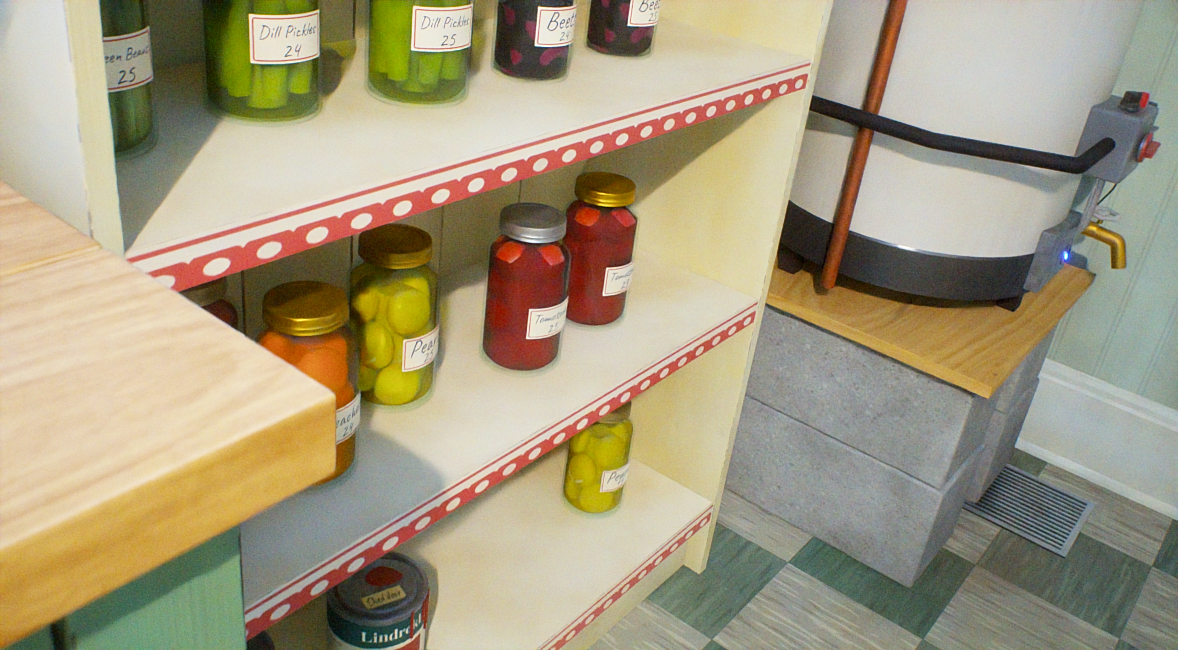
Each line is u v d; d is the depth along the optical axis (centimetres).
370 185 72.7
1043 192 145.2
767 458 171.3
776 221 131.5
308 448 35.3
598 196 116.3
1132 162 144.7
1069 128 141.1
